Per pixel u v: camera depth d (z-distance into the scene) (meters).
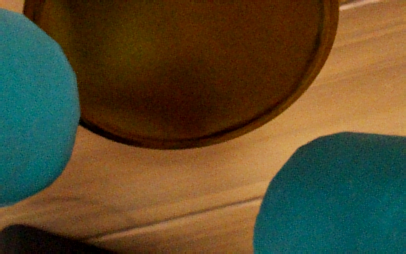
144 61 0.198
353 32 0.278
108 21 0.189
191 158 0.298
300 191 0.069
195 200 0.312
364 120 0.304
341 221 0.064
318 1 0.197
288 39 0.202
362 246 0.062
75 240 0.311
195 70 0.203
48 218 0.304
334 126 0.302
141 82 0.202
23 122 0.062
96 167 0.293
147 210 0.311
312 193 0.068
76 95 0.072
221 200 0.315
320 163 0.070
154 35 0.194
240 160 0.304
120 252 0.323
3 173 0.062
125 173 0.297
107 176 0.296
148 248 0.324
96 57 0.195
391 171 0.065
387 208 0.062
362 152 0.069
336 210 0.065
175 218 0.319
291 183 0.071
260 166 0.308
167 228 0.319
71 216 0.305
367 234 0.062
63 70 0.070
